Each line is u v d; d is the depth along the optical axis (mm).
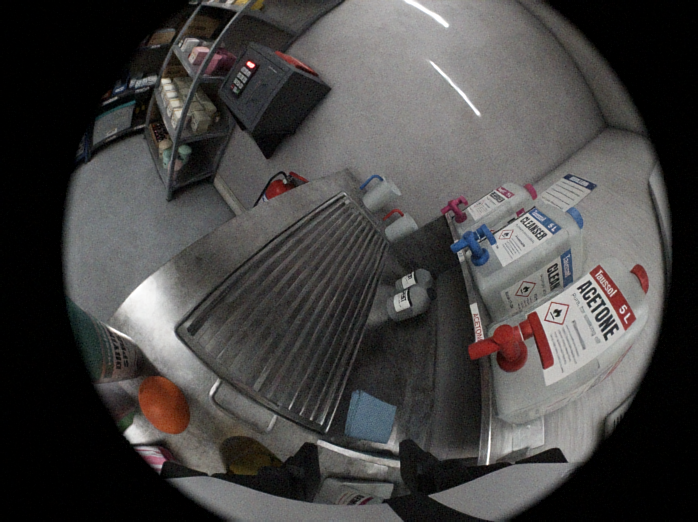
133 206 515
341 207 628
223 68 464
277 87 457
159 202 709
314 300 367
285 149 898
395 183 863
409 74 576
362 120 743
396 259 741
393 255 735
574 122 373
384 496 135
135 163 519
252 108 514
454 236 436
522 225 279
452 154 722
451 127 661
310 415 223
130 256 455
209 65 341
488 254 298
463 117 620
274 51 438
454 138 683
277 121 639
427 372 415
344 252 473
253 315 234
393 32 457
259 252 293
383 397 350
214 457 72
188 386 121
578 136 400
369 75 616
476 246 296
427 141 725
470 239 293
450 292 631
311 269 403
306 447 58
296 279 360
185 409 79
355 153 834
